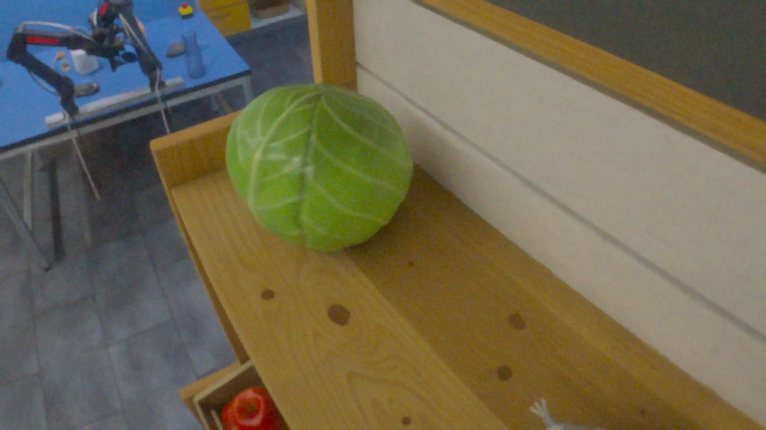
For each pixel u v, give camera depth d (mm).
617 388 268
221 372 619
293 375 288
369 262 384
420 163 494
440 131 448
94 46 1687
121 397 1349
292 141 336
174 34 2489
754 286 221
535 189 365
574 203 330
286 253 391
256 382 621
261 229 415
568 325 319
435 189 465
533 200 366
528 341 310
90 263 1895
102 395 1341
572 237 339
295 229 333
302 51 3888
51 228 2057
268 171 332
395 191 360
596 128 299
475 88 391
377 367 296
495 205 408
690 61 190
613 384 271
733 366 237
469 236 408
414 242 404
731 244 231
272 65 3676
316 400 272
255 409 527
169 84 1959
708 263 246
